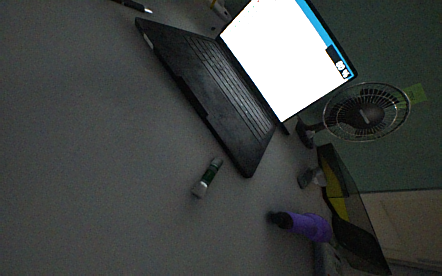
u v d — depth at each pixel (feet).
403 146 1.473
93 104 0.315
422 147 1.369
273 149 0.887
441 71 1.069
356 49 1.367
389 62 1.257
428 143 1.324
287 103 0.942
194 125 0.513
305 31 0.784
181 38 0.667
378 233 2.592
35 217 0.189
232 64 0.983
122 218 0.263
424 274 2.174
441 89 1.114
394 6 1.075
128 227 0.263
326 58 0.789
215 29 1.215
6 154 0.194
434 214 1.860
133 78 0.423
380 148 1.627
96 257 0.215
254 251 0.438
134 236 0.262
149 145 0.367
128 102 0.379
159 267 0.265
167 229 0.307
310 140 1.453
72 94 0.293
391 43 1.191
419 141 1.365
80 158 0.259
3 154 0.192
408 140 1.422
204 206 0.395
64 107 0.274
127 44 0.465
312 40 0.786
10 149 0.199
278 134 1.073
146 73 0.467
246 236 0.445
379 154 1.661
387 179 1.722
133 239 0.259
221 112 0.611
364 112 1.002
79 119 0.284
